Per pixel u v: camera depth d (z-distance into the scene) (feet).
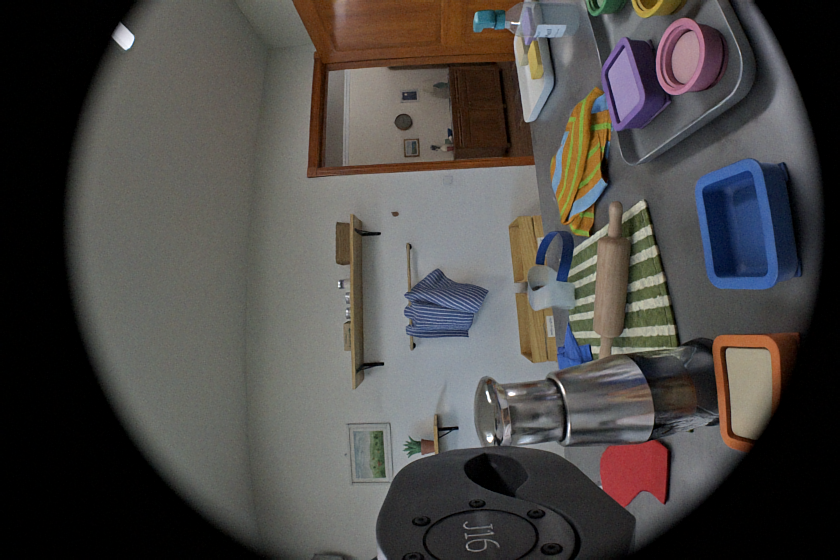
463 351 7.295
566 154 1.925
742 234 0.809
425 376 7.181
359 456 6.781
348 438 6.837
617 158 1.504
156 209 4.921
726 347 0.797
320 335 7.344
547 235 2.364
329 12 7.071
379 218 7.908
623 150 1.329
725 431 0.740
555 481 0.296
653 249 1.248
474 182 8.107
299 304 7.482
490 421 0.805
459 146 15.532
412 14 7.353
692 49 0.866
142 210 4.619
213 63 6.456
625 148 1.329
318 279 7.602
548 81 2.190
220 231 6.667
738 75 0.786
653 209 1.259
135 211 4.476
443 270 7.661
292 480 6.664
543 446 6.871
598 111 1.616
